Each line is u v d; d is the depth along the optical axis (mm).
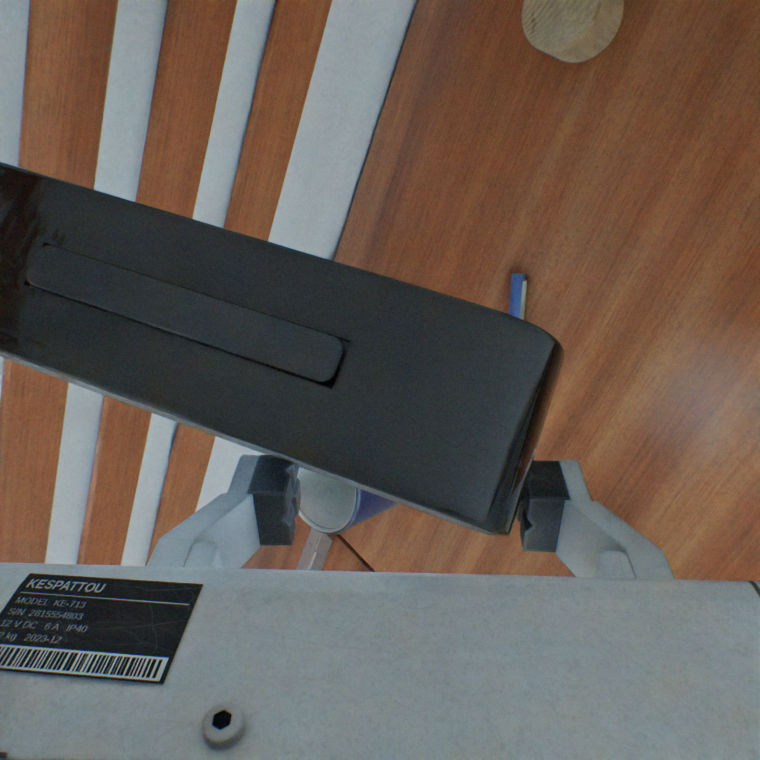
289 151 463
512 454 127
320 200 526
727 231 362
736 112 351
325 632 113
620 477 424
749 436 369
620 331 410
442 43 465
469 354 129
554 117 418
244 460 168
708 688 104
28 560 508
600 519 148
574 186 416
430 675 106
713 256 368
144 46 366
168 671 108
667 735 98
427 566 547
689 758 95
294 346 131
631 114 386
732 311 366
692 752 96
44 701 104
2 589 122
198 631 114
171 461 564
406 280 518
